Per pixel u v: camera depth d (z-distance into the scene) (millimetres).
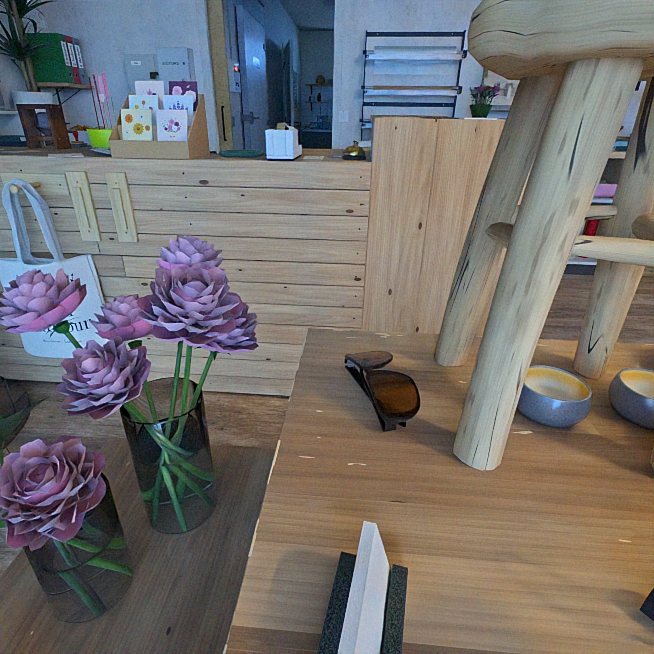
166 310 408
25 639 506
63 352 1611
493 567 325
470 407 409
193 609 540
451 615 293
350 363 583
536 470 417
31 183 1408
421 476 408
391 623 270
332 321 1597
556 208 324
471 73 3220
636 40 253
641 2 242
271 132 1323
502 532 353
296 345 1657
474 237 497
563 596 306
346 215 1428
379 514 368
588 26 262
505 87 3197
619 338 2309
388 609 278
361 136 3433
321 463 422
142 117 1405
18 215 1418
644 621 291
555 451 441
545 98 405
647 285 3071
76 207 1466
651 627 288
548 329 2399
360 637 232
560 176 317
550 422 467
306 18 7003
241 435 1566
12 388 1765
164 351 1722
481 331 1590
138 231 1501
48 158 1413
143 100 1447
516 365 374
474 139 1302
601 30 258
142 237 1511
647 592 310
